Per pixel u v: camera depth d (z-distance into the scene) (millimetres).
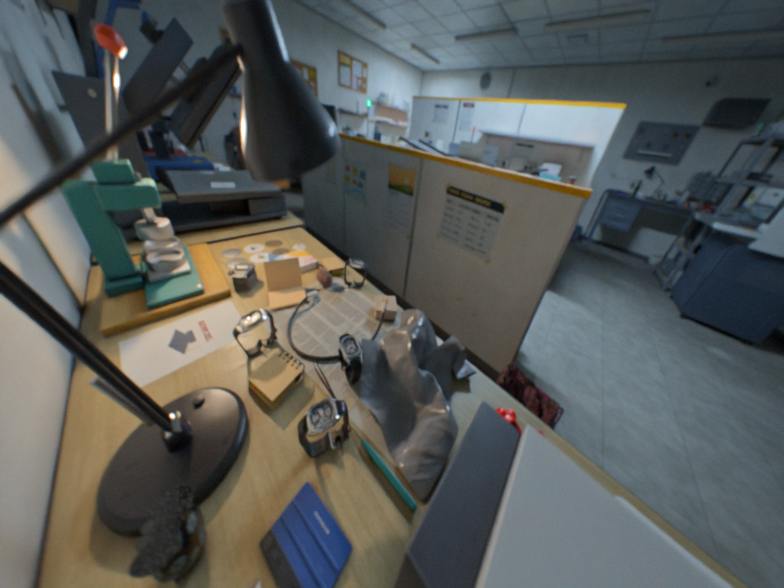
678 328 2584
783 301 2279
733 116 3336
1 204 370
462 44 4587
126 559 247
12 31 661
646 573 165
